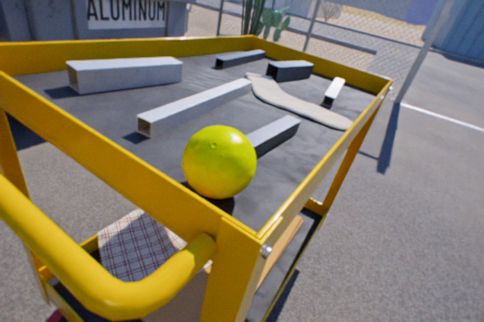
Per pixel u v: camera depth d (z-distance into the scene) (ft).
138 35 5.728
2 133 1.541
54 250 0.594
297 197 0.820
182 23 6.769
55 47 1.560
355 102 2.309
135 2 5.347
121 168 0.843
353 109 2.134
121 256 2.470
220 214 0.672
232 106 1.695
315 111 1.836
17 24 3.951
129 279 2.308
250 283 0.726
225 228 0.664
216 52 2.797
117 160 0.838
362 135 2.982
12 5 3.814
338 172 3.291
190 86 1.845
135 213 2.812
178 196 0.736
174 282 0.595
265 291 2.554
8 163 1.635
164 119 1.233
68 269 0.570
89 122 1.211
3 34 3.984
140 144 1.145
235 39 2.972
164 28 6.302
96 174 0.948
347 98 2.363
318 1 12.036
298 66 2.478
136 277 2.334
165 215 0.806
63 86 1.462
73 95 1.397
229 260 0.702
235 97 1.800
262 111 1.724
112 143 0.831
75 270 0.567
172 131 1.289
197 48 2.537
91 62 1.482
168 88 1.736
